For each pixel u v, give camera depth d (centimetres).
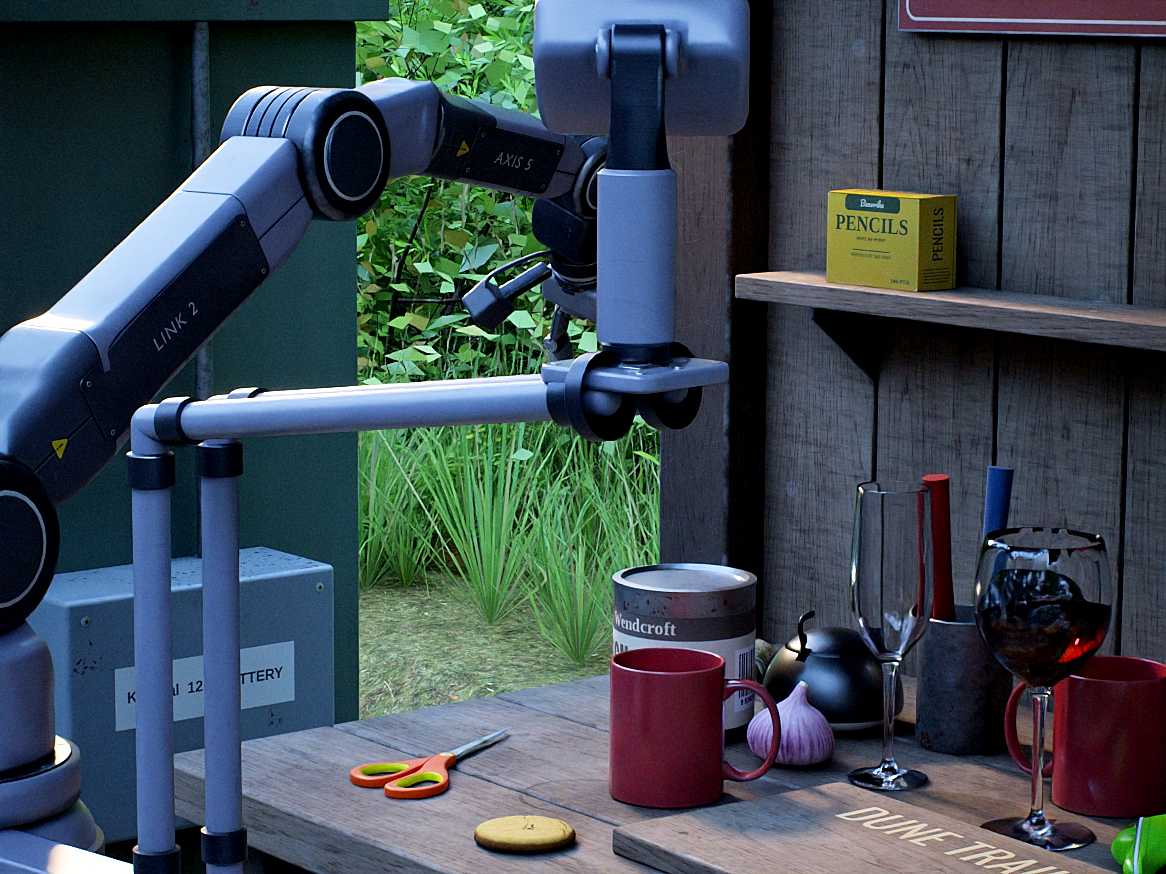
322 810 204.1
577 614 522.0
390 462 619.4
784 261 254.2
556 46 124.5
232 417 135.1
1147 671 208.1
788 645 227.1
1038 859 187.5
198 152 287.1
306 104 177.3
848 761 217.8
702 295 256.0
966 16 233.3
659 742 204.1
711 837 191.9
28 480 158.3
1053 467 232.3
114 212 285.0
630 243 121.8
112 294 167.2
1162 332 211.3
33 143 278.6
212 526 143.1
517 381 125.2
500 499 563.2
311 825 202.3
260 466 299.1
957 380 239.5
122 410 164.9
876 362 246.3
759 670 238.2
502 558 547.4
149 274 167.9
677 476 260.7
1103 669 209.5
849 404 249.5
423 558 543.7
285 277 298.3
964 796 208.5
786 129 252.5
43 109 278.8
